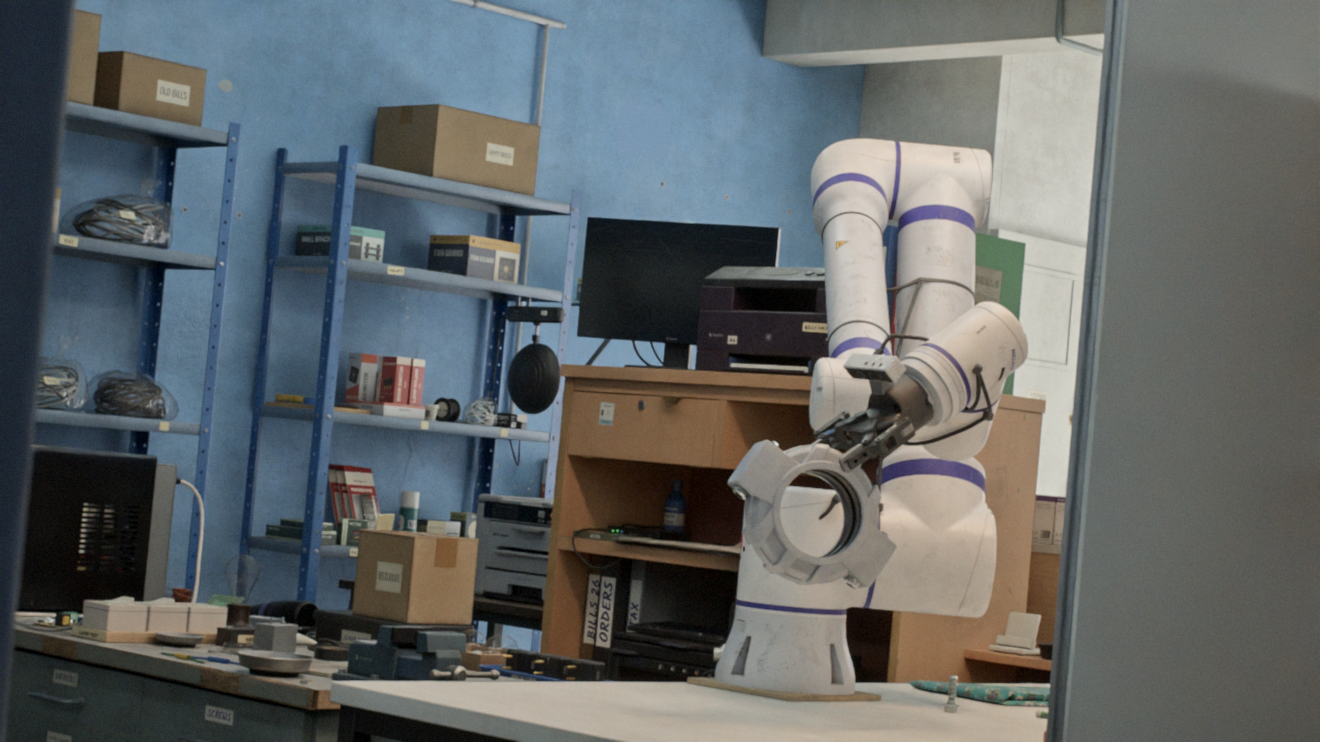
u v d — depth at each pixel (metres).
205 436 6.235
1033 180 8.248
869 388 3.342
